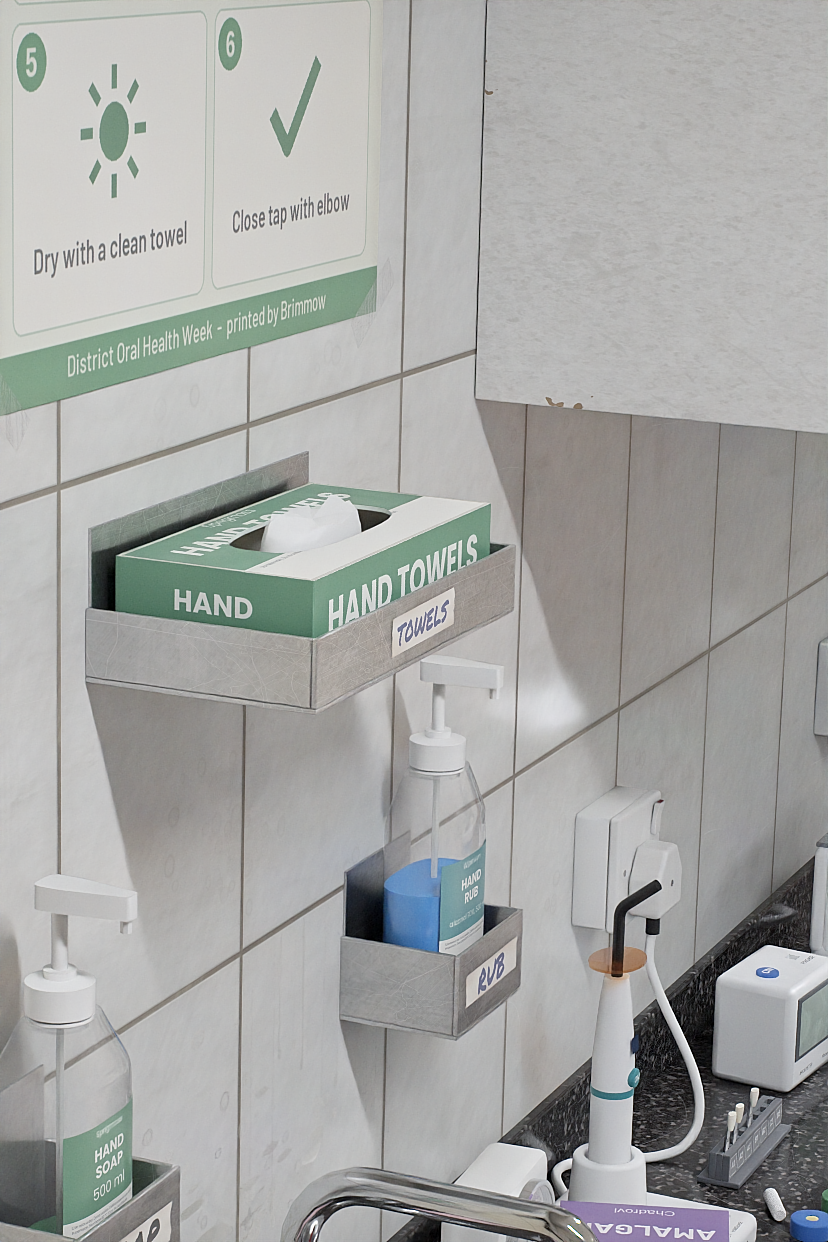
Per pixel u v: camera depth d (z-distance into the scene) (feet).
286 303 5.697
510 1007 7.173
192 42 5.258
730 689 8.392
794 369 6.251
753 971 8.102
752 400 6.300
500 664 6.865
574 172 6.355
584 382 6.439
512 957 6.417
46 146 4.874
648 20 6.226
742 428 8.218
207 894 5.698
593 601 7.351
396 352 6.169
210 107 5.342
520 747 7.035
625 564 7.522
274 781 5.897
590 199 6.353
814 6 6.085
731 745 8.459
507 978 6.409
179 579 5.135
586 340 6.419
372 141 5.946
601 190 6.339
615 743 7.609
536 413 6.882
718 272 6.274
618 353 6.396
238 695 5.077
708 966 8.408
